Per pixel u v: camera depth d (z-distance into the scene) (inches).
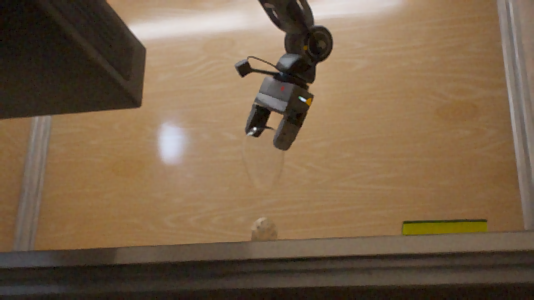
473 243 28.15
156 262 31.54
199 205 65.00
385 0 67.54
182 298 44.23
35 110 29.85
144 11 74.84
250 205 63.66
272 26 69.90
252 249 30.52
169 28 73.17
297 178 63.38
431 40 64.75
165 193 66.39
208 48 70.99
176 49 71.98
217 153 66.44
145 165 68.05
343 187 61.92
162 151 68.11
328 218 61.27
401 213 59.73
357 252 29.26
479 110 61.16
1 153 66.33
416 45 64.97
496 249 27.84
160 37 73.06
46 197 69.73
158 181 67.05
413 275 28.71
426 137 61.55
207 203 64.86
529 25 56.15
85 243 66.74
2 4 21.57
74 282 32.99
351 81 65.42
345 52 66.68
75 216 68.08
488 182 58.73
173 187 66.39
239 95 68.07
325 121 64.66
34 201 68.58
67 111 29.91
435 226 43.90
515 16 61.74
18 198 68.51
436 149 60.92
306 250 29.86
